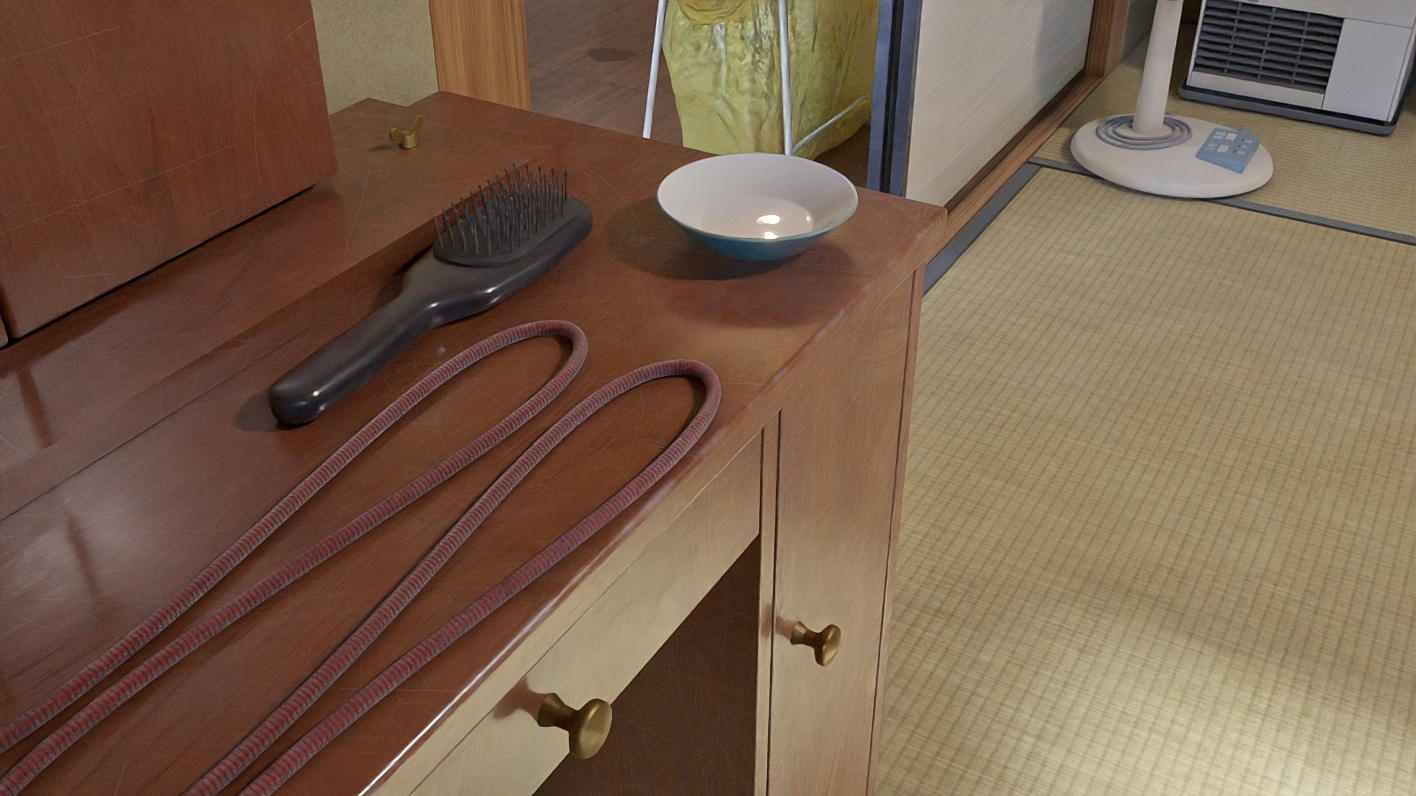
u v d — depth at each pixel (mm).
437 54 981
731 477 666
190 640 503
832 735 942
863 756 1030
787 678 824
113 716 481
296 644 510
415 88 971
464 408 639
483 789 538
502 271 712
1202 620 1430
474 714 500
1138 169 2274
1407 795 1241
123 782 456
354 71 914
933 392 1784
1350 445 1689
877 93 1936
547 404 642
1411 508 1586
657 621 638
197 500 582
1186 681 1357
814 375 725
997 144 2346
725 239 728
